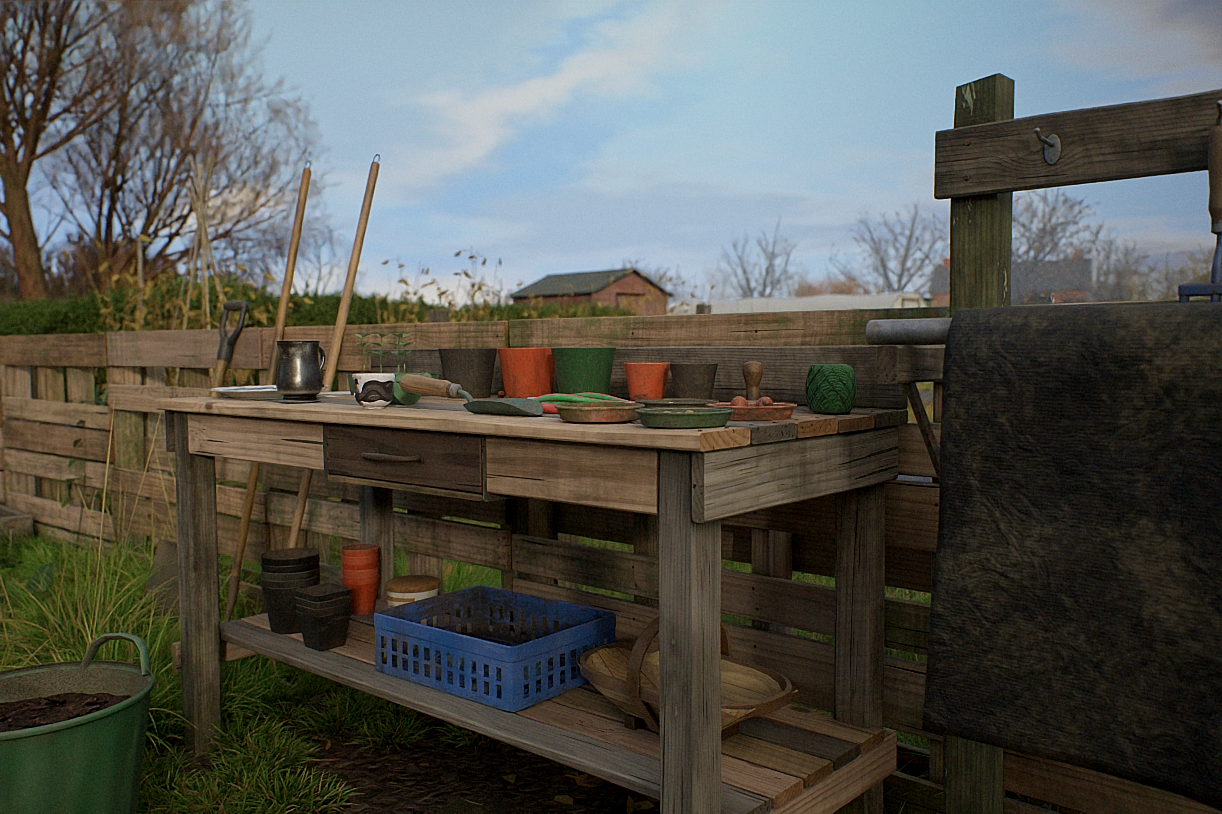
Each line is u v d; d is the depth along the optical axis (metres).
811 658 1.969
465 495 1.665
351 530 2.963
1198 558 1.115
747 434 1.392
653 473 1.401
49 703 1.981
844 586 1.758
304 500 2.842
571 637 1.937
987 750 1.564
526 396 2.125
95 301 9.752
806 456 1.524
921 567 1.928
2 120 26.383
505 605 2.246
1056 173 1.428
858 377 1.792
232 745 2.332
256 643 2.277
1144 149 1.354
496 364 2.409
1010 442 1.236
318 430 1.937
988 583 1.262
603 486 1.462
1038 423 1.217
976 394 1.252
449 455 1.686
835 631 1.774
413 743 2.368
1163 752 1.156
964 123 1.533
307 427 1.961
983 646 1.272
